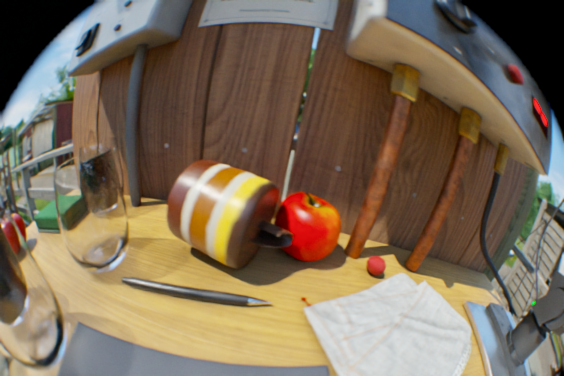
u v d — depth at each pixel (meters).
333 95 0.188
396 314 0.159
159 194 0.293
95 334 0.102
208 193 0.149
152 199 0.290
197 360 0.116
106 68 0.141
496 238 0.245
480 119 0.104
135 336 0.119
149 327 0.129
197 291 0.157
